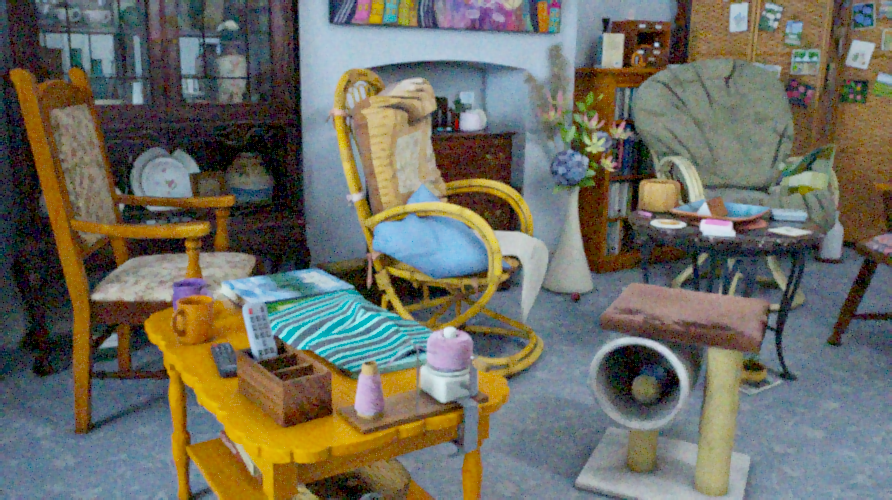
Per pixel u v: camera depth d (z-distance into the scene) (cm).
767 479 220.6
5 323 307.6
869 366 306.2
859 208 490.9
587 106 397.9
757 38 440.2
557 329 343.9
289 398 136.5
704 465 206.5
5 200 301.1
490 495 210.3
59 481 214.0
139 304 233.7
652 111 407.2
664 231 264.6
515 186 404.5
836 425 254.9
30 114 218.5
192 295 189.3
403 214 273.4
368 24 331.7
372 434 135.4
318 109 331.3
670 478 215.7
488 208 382.7
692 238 257.1
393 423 138.0
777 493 213.4
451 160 363.9
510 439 242.0
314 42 324.3
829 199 356.6
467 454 161.7
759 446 239.9
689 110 413.9
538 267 315.3
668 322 197.3
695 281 313.9
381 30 339.8
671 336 195.5
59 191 224.3
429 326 287.5
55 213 225.3
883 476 223.2
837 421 257.8
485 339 330.0
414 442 152.7
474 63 390.3
